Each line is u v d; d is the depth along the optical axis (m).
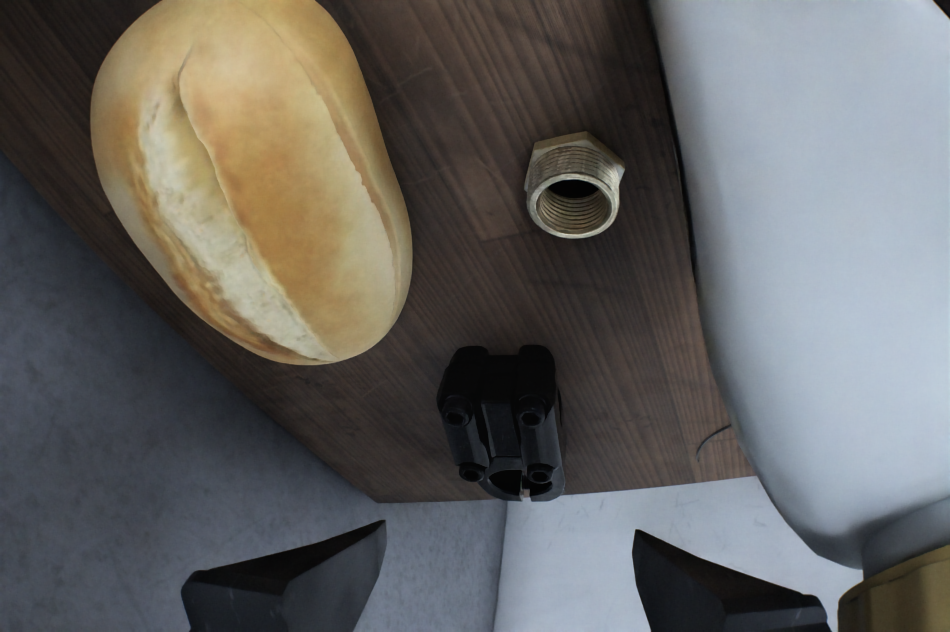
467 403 0.247
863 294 0.053
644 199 0.195
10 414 0.208
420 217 0.214
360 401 0.318
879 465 0.050
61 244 0.244
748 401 0.061
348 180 0.151
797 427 0.056
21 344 0.218
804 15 0.077
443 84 0.172
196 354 0.316
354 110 0.149
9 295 0.215
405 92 0.175
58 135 0.196
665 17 0.105
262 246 0.149
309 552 0.169
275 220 0.146
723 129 0.077
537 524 0.646
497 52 0.162
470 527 0.587
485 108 0.177
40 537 0.209
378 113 0.182
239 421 0.339
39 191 0.221
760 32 0.081
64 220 0.235
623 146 0.181
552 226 0.188
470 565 0.574
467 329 0.260
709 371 0.263
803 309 0.057
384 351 0.280
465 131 0.184
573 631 0.560
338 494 0.412
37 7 0.152
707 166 0.077
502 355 0.271
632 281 0.226
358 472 0.391
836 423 0.053
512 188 0.199
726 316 0.065
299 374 0.305
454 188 0.202
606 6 0.147
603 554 0.598
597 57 0.159
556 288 0.234
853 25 0.070
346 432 0.348
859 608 0.051
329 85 0.139
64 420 0.234
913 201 0.053
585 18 0.150
